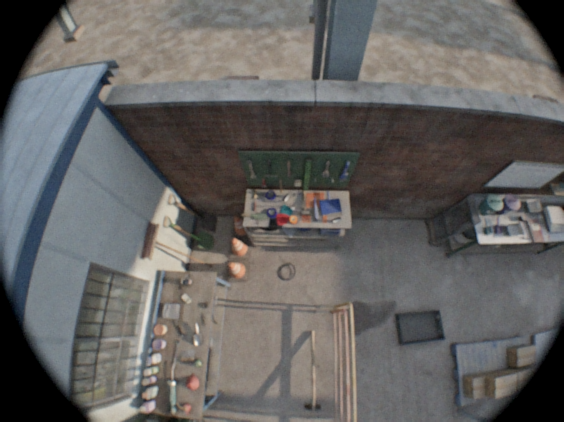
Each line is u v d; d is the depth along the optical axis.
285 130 2.278
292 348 3.360
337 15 1.762
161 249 3.037
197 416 2.315
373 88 1.997
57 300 1.527
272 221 3.081
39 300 1.372
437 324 3.417
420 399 3.044
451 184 3.074
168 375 2.476
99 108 1.930
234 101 1.962
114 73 1.917
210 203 3.769
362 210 3.871
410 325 3.447
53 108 1.580
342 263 3.838
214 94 1.983
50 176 1.437
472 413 2.653
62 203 1.607
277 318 3.524
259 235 3.464
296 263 3.844
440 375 3.159
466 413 2.721
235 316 3.537
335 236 3.449
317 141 2.407
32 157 1.392
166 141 2.448
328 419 2.984
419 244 3.946
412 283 3.698
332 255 3.890
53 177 1.461
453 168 2.748
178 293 2.837
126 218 2.357
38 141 1.449
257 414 3.017
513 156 2.480
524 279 3.658
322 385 3.162
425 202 3.562
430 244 3.931
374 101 1.937
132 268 2.445
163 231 3.082
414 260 3.842
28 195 1.271
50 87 1.692
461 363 3.092
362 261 3.848
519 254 3.833
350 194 3.394
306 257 3.881
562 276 3.631
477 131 2.180
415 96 1.963
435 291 3.640
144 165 2.649
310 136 2.344
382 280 3.726
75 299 1.697
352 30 1.862
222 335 3.431
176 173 3.001
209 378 3.033
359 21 1.794
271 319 3.519
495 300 3.548
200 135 2.363
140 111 2.073
